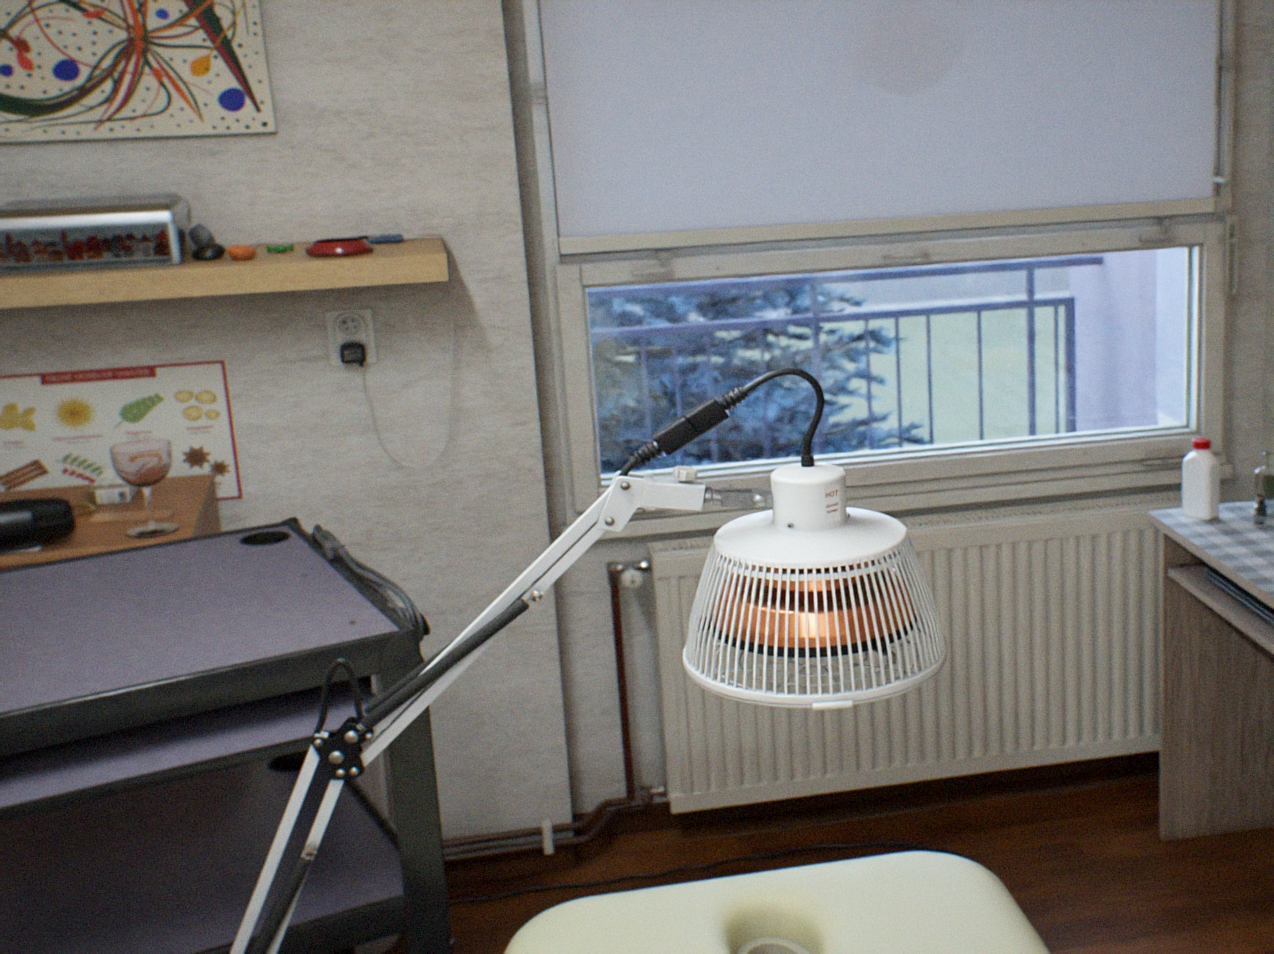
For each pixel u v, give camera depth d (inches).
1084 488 149.51
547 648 139.01
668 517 142.27
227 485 130.47
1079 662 149.21
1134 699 150.85
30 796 78.96
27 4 119.34
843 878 91.49
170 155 124.30
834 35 133.74
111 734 85.04
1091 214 141.39
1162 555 138.58
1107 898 136.20
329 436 131.33
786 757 144.97
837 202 136.89
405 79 126.46
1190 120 141.65
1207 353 148.61
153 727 85.62
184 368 127.82
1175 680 141.34
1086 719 150.36
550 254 135.20
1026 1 136.38
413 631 87.17
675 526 142.33
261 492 131.24
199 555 100.44
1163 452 149.87
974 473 146.58
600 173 132.37
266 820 99.43
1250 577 122.96
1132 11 138.43
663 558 138.58
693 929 87.19
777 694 59.49
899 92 135.89
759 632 60.33
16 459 126.86
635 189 133.22
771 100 133.87
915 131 136.90
